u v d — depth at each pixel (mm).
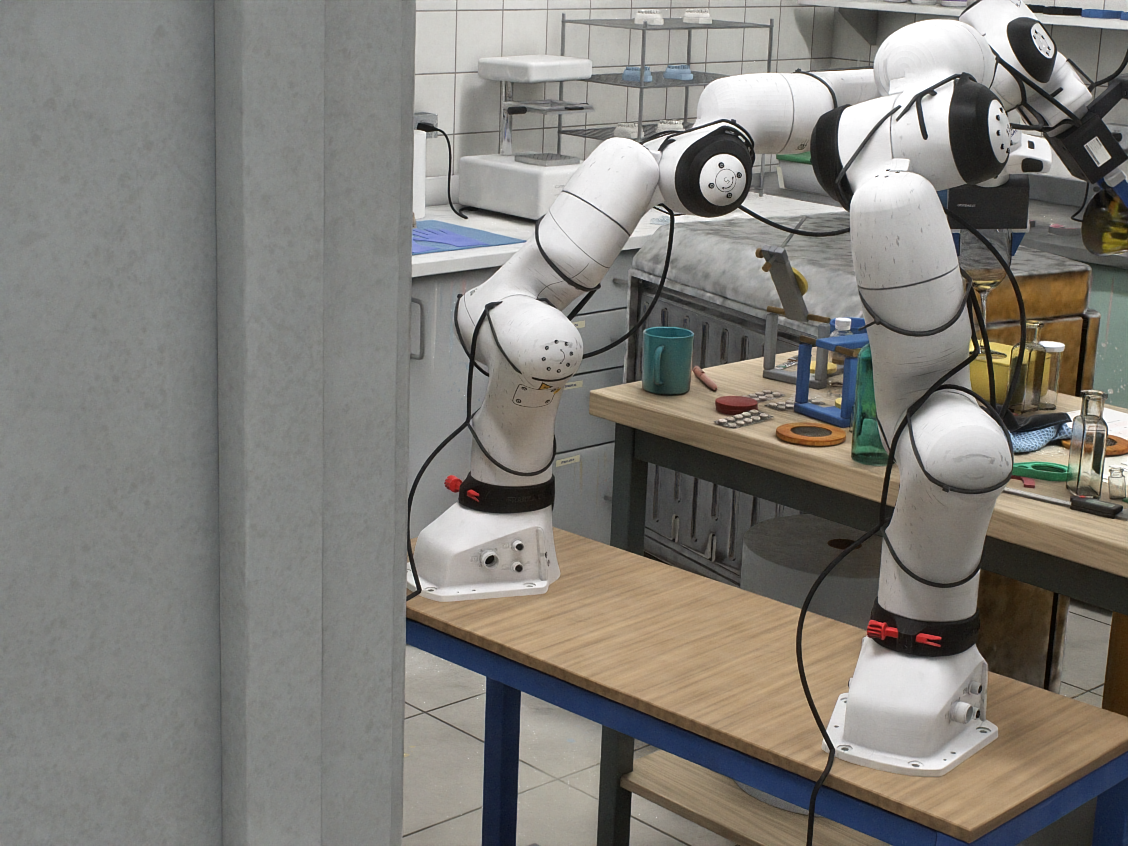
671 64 5261
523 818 3527
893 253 2032
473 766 3731
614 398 2981
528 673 2385
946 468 2021
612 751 3152
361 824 596
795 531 3147
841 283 3539
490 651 2429
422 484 4194
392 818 616
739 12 5401
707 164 2523
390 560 582
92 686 518
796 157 5215
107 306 497
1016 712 2257
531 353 2462
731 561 3850
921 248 2029
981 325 2094
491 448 2569
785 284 3033
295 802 558
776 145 2628
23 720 506
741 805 3072
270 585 535
